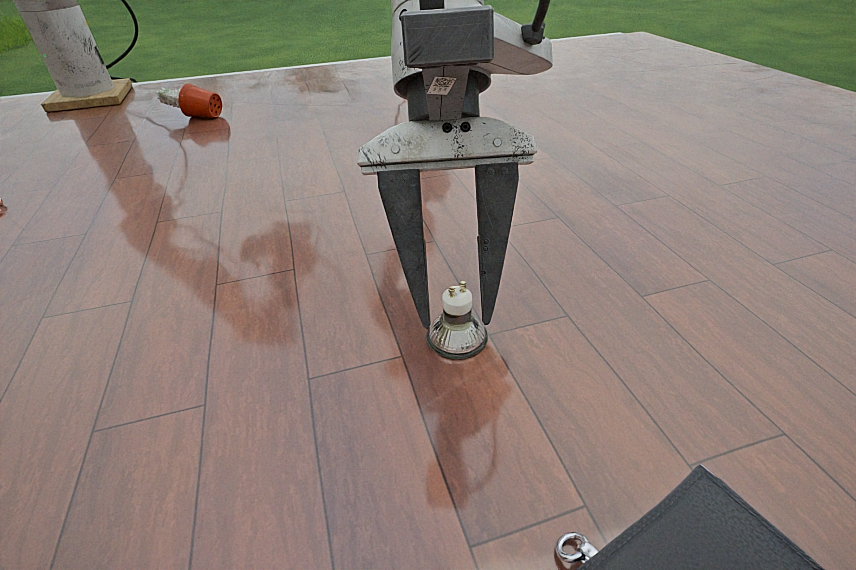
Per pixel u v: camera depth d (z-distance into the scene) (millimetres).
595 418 314
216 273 455
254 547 256
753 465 284
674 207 528
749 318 385
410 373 349
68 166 667
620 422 311
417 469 289
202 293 431
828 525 256
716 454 291
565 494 274
